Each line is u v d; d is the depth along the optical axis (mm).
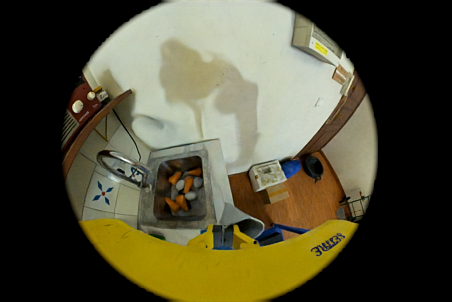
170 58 221
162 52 193
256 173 1069
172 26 124
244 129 608
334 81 269
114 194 244
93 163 174
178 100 375
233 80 340
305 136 819
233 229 68
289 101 446
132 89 261
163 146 607
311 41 102
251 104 454
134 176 405
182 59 237
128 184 347
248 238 52
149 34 120
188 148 593
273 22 119
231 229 68
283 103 458
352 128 602
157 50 181
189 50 214
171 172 644
